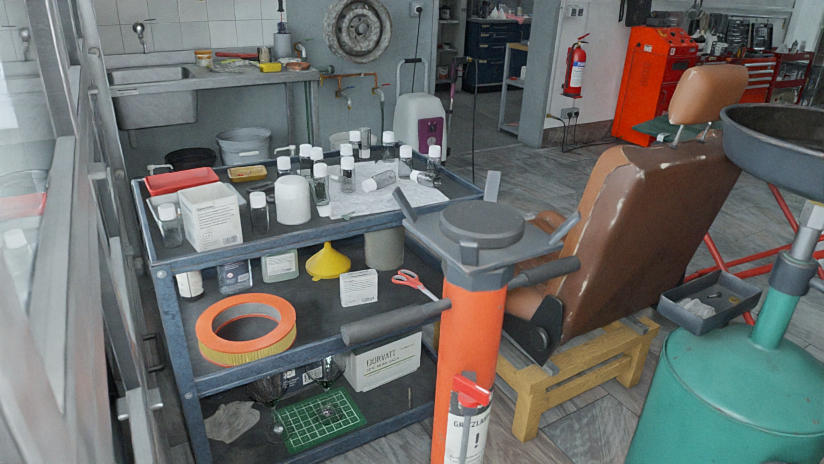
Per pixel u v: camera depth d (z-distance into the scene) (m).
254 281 1.540
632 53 4.559
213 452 1.411
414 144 3.438
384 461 1.610
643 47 4.451
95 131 1.456
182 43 2.833
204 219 1.011
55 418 0.263
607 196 1.219
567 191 3.691
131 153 2.931
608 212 1.228
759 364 1.009
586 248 1.310
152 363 1.876
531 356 1.564
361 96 3.517
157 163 3.027
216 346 1.195
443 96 6.339
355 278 1.414
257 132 3.065
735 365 1.023
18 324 0.235
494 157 4.310
